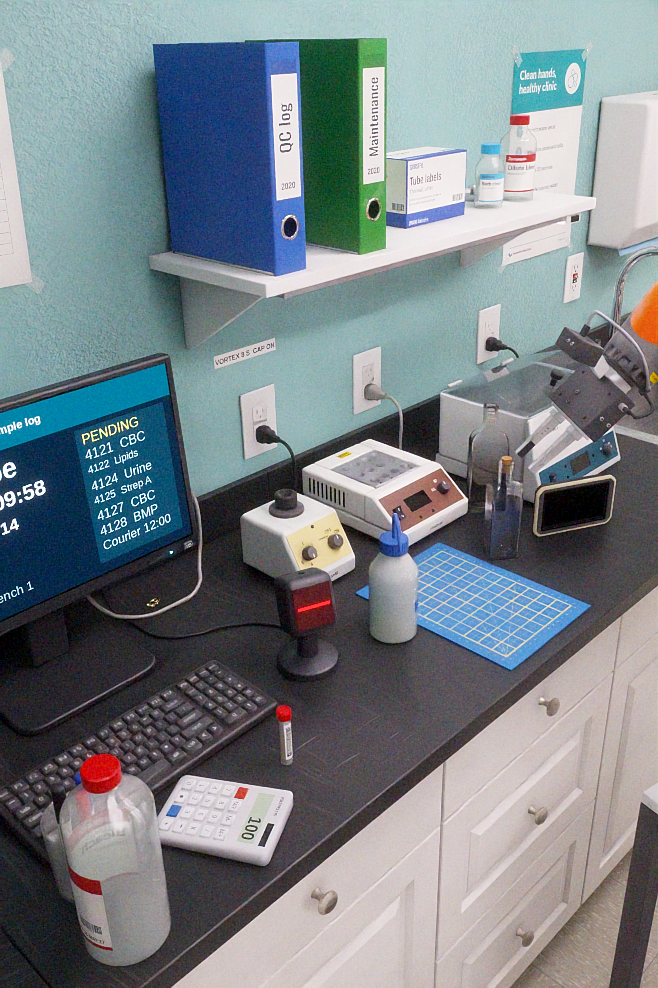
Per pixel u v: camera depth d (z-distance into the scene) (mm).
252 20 1428
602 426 1457
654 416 2454
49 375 1363
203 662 1361
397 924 1327
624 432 2066
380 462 1756
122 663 1344
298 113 1224
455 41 1765
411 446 2027
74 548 1267
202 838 1046
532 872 1636
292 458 1658
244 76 1196
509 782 1448
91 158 1307
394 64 1670
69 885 1012
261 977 1103
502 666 1334
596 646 1533
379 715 1248
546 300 2274
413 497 1669
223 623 1449
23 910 984
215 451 1644
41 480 1209
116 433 1274
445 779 1290
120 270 1395
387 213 1571
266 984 1116
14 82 1199
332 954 1226
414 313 1924
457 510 1709
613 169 2205
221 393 1612
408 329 1926
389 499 1643
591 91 2140
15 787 1110
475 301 2065
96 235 1349
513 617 1440
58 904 990
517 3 1861
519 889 1616
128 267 1403
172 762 1153
